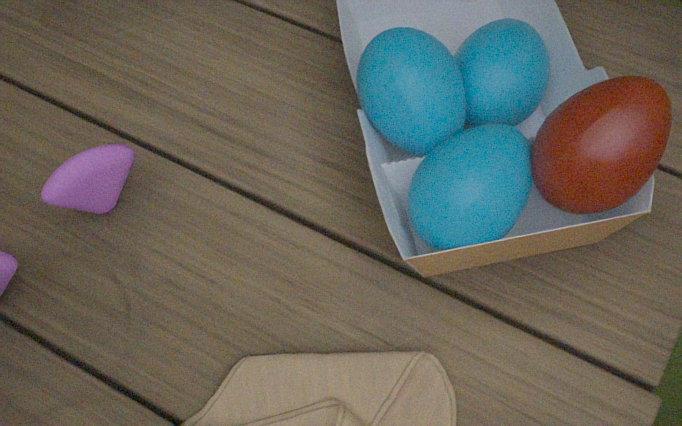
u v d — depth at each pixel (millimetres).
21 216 493
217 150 511
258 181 498
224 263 469
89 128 526
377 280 459
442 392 420
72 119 530
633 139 387
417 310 448
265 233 478
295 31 562
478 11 562
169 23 571
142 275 467
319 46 553
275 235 477
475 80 467
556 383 422
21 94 544
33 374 438
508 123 478
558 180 404
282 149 509
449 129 451
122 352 443
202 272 467
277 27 564
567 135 397
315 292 457
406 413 414
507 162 413
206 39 562
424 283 457
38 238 484
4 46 567
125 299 460
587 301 446
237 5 577
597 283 451
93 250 478
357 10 555
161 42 562
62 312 458
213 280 464
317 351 438
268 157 507
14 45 567
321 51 551
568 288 450
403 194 467
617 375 431
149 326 450
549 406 416
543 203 478
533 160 418
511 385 423
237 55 552
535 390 421
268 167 503
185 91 538
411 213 427
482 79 465
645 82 394
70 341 448
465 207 406
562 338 435
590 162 392
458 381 426
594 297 447
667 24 548
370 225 477
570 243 452
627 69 529
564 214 474
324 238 475
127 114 530
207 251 474
